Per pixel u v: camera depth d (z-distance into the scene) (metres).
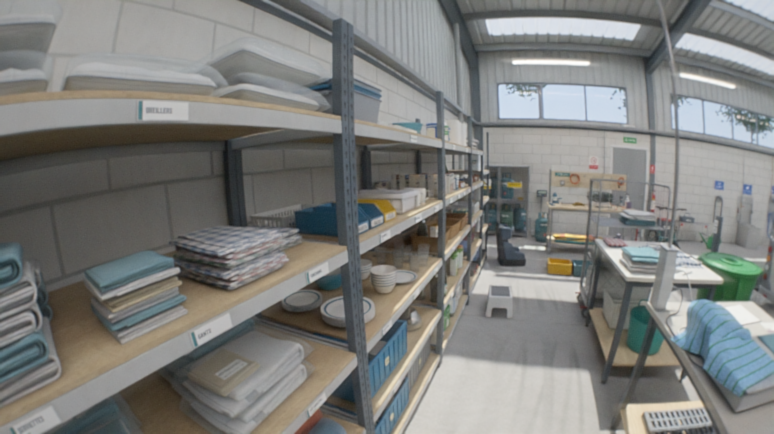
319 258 0.848
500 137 6.830
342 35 0.838
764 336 0.642
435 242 2.252
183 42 0.859
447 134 2.257
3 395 0.115
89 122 0.268
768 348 0.574
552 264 4.163
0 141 0.208
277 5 1.327
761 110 3.727
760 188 4.152
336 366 0.976
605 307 2.458
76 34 0.452
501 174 6.276
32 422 0.141
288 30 1.387
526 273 4.300
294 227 1.271
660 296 1.165
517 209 6.719
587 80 5.779
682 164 5.178
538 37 5.512
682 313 1.095
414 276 1.771
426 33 3.685
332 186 1.938
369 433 1.173
